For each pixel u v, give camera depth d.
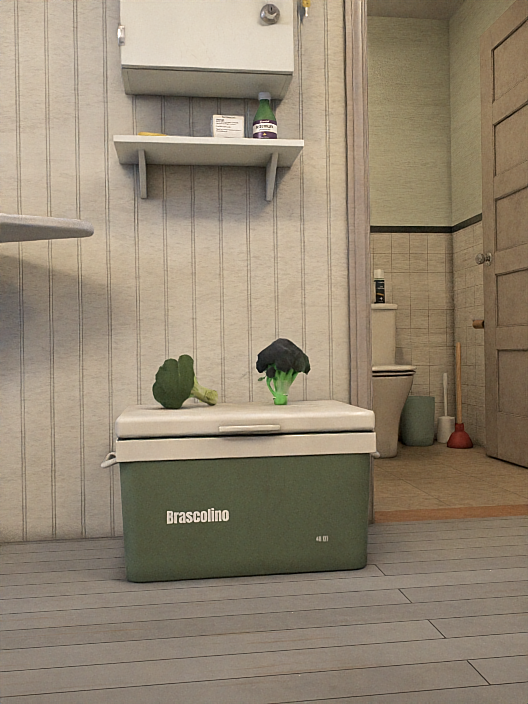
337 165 1.985
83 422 1.888
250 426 1.507
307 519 1.550
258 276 1.954
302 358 1.753
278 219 1.962
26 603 1.395
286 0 1.772
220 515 1.522
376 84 3.798
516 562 1.612
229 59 1.752
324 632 1.227
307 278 1.973
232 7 1.753
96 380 1.893
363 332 1.982
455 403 3.851
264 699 0.993
